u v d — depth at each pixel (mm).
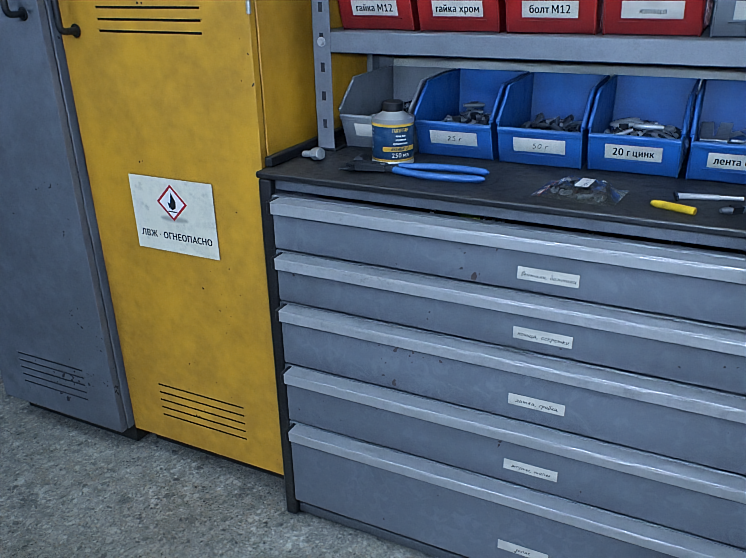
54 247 1506
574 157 1146
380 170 1149
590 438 1098
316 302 1233
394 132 1172
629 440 1067
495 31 1136
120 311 1537
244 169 1242
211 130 1241
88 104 1347
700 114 1222
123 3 1221
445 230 1035
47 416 1829
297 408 1354
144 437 1739
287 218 1192
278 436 1466
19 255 1569
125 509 1507
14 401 1896
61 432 1764
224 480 1587
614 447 1080
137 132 1319
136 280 1476
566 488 1151
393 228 1073
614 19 1049
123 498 1539
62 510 1508
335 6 1356
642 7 1020
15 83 1369
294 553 1386
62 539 1431
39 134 1394
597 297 1003
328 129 1291
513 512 1218
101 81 1310
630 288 977
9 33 1325
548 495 1173
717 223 910
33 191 1467
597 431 1085
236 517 1479
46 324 1623
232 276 1352
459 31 1174
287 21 1219
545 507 1148
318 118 1291
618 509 1122
